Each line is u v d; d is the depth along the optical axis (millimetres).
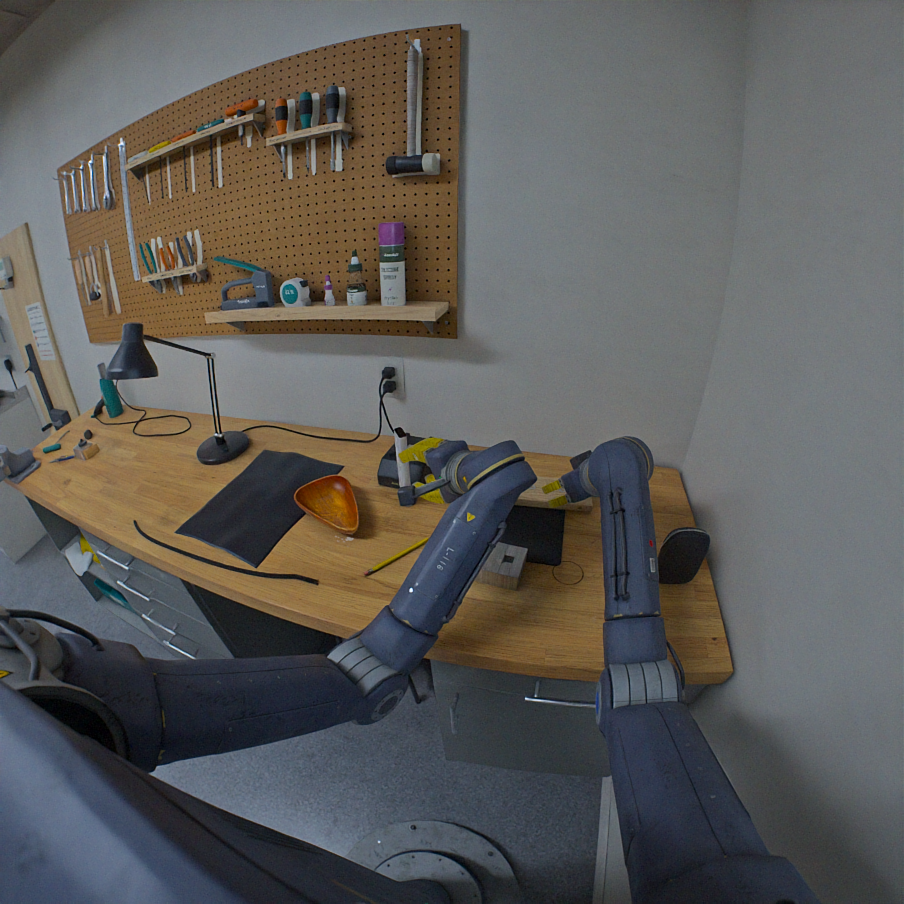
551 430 1066
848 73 257
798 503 478
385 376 1019
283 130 713
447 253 861
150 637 1264
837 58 264
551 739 812
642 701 382
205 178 824
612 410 1002
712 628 604
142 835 52
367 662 471
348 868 160
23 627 150
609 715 372
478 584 716
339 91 680
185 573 692
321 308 865
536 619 650
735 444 725
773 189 522
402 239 808
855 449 360
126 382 1307
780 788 316
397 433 813
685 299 822
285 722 315
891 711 210
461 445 636
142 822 55
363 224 853
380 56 626
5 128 737
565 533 829
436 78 646
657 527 837
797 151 421
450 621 646
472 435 1120
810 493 451
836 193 353
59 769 57
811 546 428
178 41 609
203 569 693
